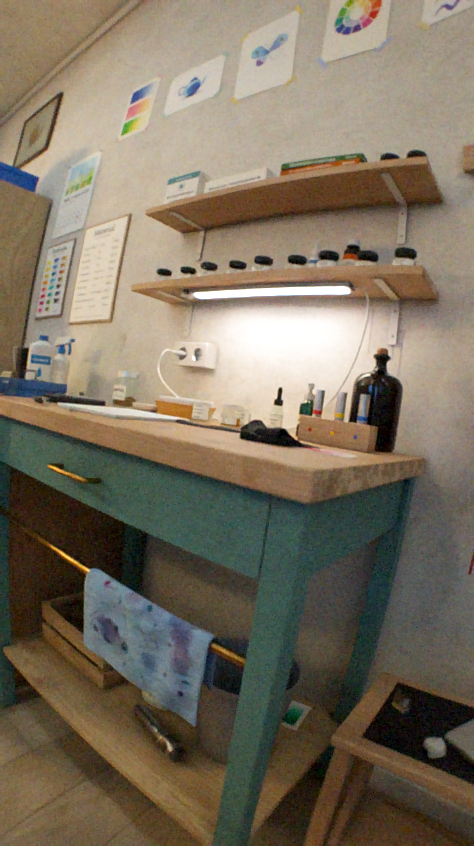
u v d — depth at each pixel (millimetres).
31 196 1823
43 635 1089
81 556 1280
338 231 1021
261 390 1153
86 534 1286
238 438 687
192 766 726
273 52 1137
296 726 893
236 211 1128
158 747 766
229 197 1043
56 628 1040
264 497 491
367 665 884
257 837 742
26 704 1037
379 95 937
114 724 811
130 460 630
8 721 950
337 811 705
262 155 1162
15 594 1094
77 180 1791
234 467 485
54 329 1808
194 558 1283
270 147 1145
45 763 845
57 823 701
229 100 1247
